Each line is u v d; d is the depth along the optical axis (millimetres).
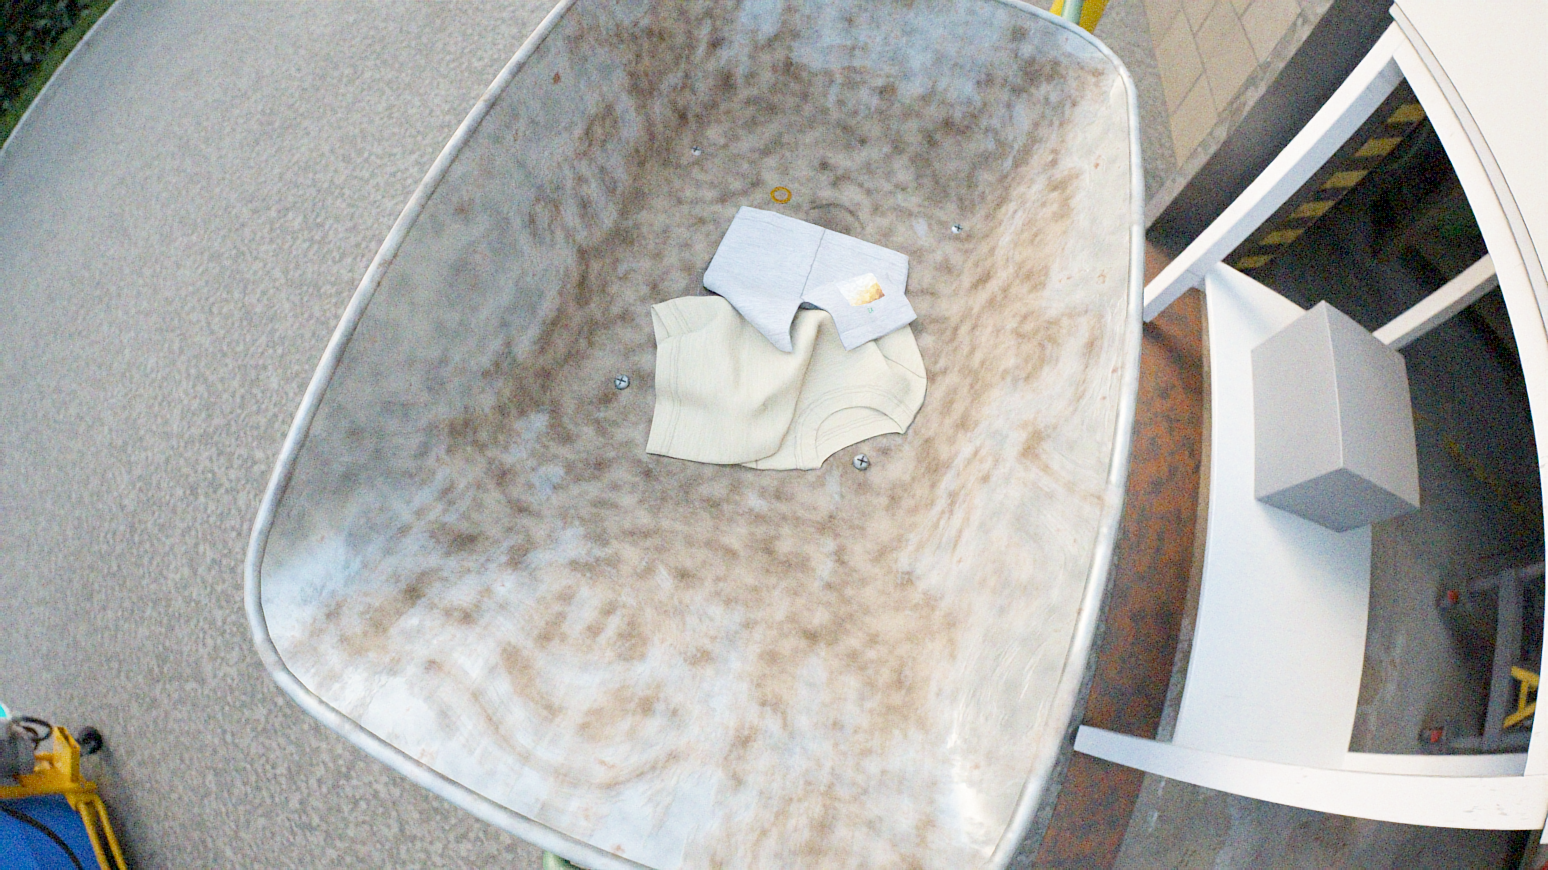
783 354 631
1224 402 787
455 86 1285
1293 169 600
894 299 672
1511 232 208
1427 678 792
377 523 419
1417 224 1020
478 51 1334
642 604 455
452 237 464
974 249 688
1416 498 532
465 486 495
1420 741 724
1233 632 665
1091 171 525
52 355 1019
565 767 325
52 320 1060
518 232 532
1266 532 715
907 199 749
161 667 788
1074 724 839
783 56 689
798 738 382
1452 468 1001
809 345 625
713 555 520
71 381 993
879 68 665
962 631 431
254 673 814
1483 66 192
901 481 617
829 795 347
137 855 607
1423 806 185
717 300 659
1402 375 604
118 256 1133
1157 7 1458
